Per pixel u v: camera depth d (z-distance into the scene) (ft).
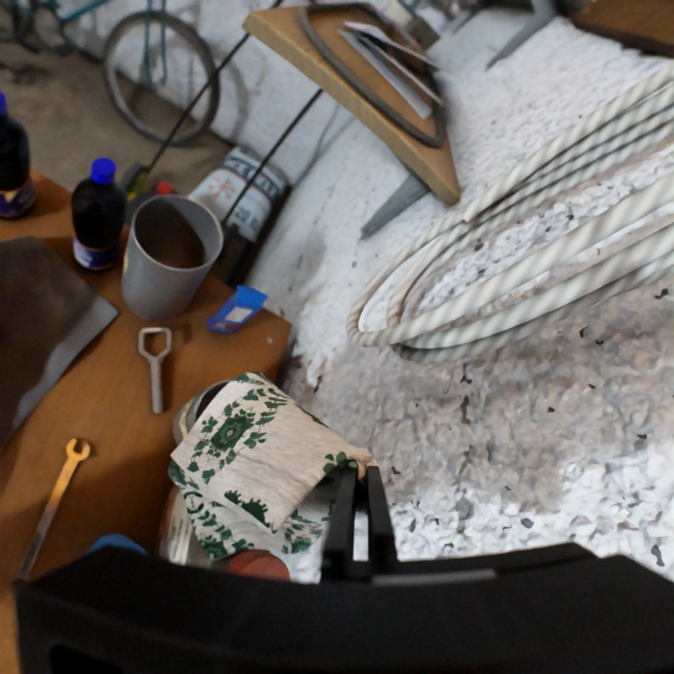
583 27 0.901
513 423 0.595
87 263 1.039
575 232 0.347
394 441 0.848
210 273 4.509
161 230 1.163
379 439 0.895
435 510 0.643
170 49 4.102
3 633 0.523
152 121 4.642
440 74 2.283
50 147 3.315
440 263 0.840
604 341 0.509
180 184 4.660
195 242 1.229
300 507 0.419
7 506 0.677
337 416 1.122
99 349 1.058
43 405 0.861
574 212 0.670
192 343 1.329
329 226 2.441
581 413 0.490
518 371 0.642
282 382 1.652
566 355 0.564
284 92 4.711
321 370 1.376
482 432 0.649
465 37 2.321
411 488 0.729
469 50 1.992
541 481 0.491
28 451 0.780
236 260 4.918
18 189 0.830
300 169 6.011
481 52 1.765
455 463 0.673
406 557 0.628
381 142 2.596
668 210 0.472
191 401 1.014
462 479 0.642
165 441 1.113
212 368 1.352
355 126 4.221
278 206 5.972
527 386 0.606
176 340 1.285
